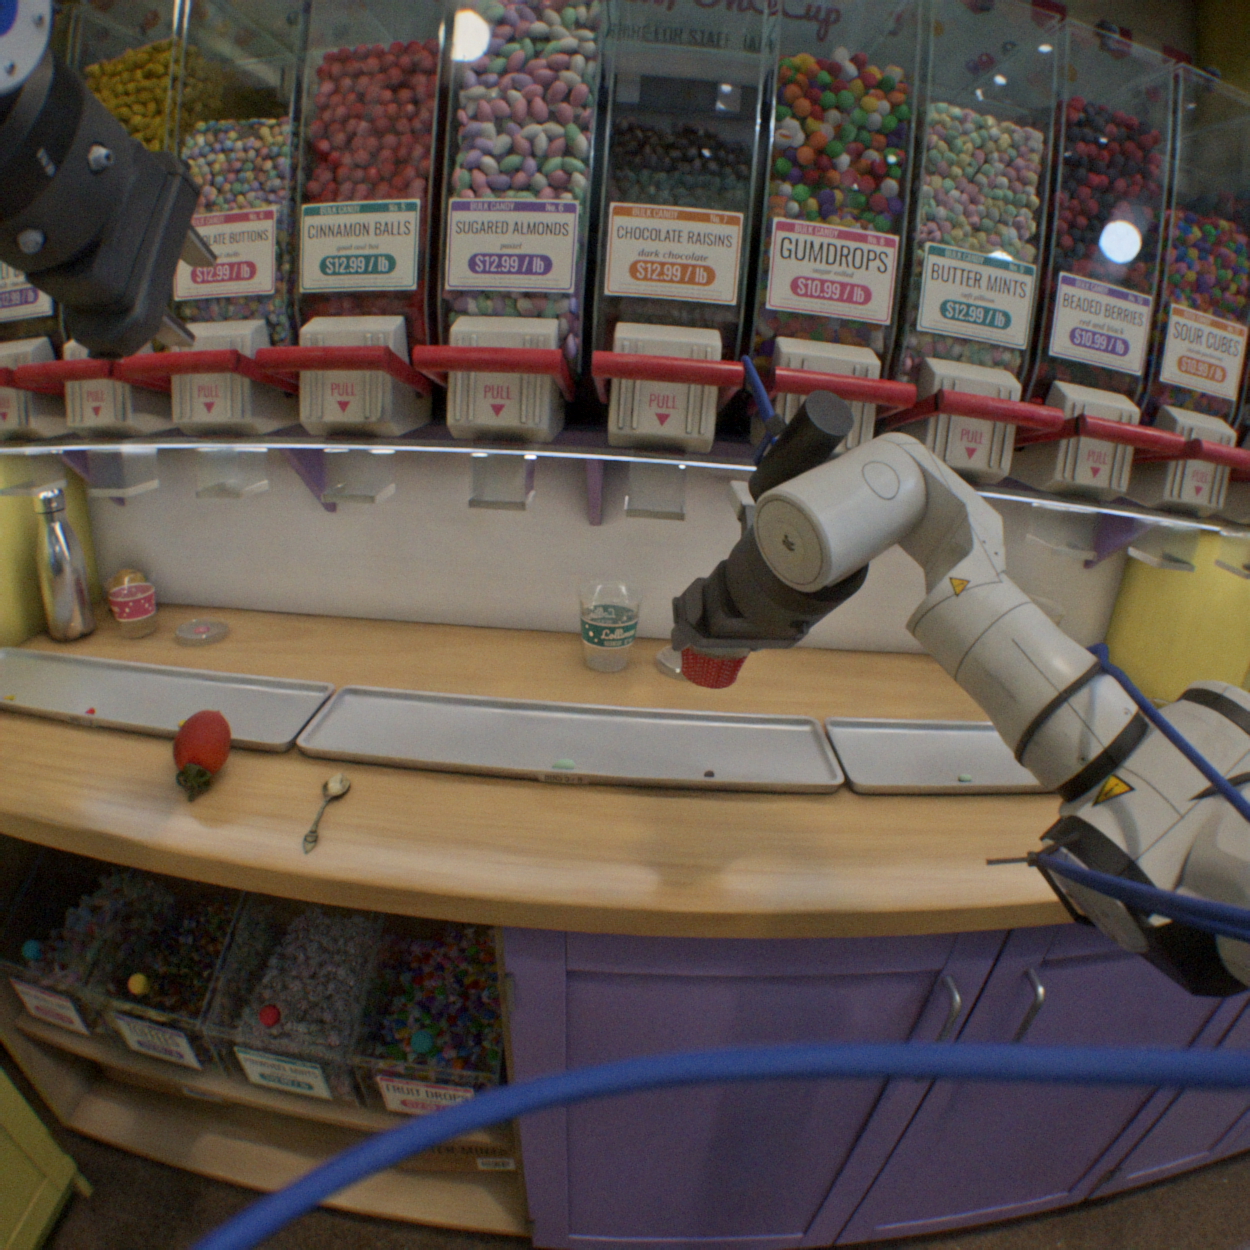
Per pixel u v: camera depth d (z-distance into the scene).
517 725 0.761
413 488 0.950
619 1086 0.100
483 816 0.611
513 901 0.518
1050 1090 0.683
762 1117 0.666
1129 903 0.235
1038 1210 0.829
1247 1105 0.780
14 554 0.788
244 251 0.549
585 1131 0.672
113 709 0.686
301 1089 0.740
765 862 0.580
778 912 0.526
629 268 0.569
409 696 0.785
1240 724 0.265
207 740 0.582
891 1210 0.786
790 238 0.559
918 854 0.596
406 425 0.625
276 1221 0.080
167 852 0.507
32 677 0.722
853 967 0.568
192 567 0.985
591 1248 0.801
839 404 0.412
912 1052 0.089
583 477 0.950
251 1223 0.078
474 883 0.528
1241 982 0.224
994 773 0.724
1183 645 0.855
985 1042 0.624
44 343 0.562
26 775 0.551
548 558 0.990
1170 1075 0.069
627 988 0.578
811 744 0.768
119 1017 0.706
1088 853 0.279
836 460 0.409
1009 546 0.990
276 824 0.560
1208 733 0.273
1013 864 0.581
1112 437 0.539
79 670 0.758
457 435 0.605
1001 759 0.753
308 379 0.566
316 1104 0.754
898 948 0.561
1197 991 0.239
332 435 0.605
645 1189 0.730
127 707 0.694
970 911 0.533
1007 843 0.611
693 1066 0.099
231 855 0.513
